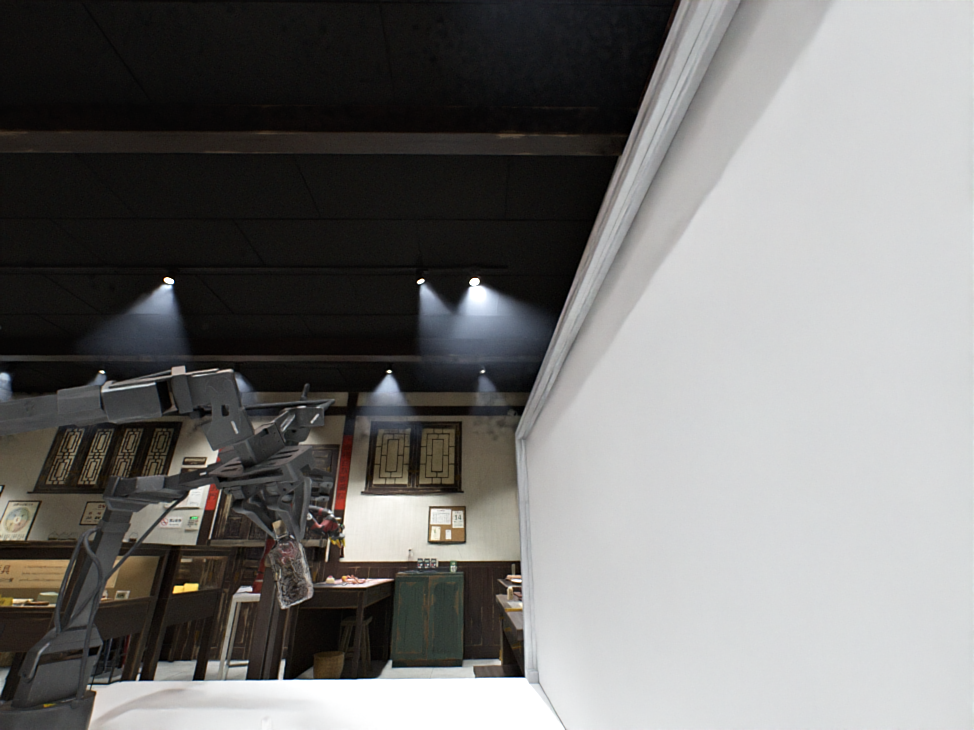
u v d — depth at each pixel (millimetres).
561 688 837
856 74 203
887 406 188
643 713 447
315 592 3504
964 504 158
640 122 391
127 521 826
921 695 173
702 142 339
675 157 383
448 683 1095
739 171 292
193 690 1042
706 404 332
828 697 218
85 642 717
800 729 236
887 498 188
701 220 340
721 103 313
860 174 201
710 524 326
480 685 1076
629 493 490
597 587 608
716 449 318
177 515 5051
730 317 302
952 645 162
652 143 398
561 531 844
